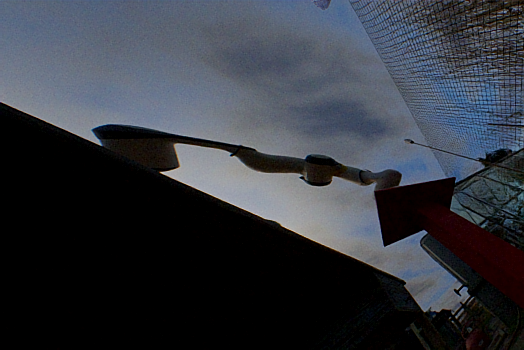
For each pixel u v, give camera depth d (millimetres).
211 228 356
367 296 721
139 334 366
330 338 604
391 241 609
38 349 288
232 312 476
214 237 366
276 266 493
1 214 215
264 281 492
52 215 237
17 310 256
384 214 514
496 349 1075
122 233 284
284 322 622
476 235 461
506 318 1226
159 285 347
